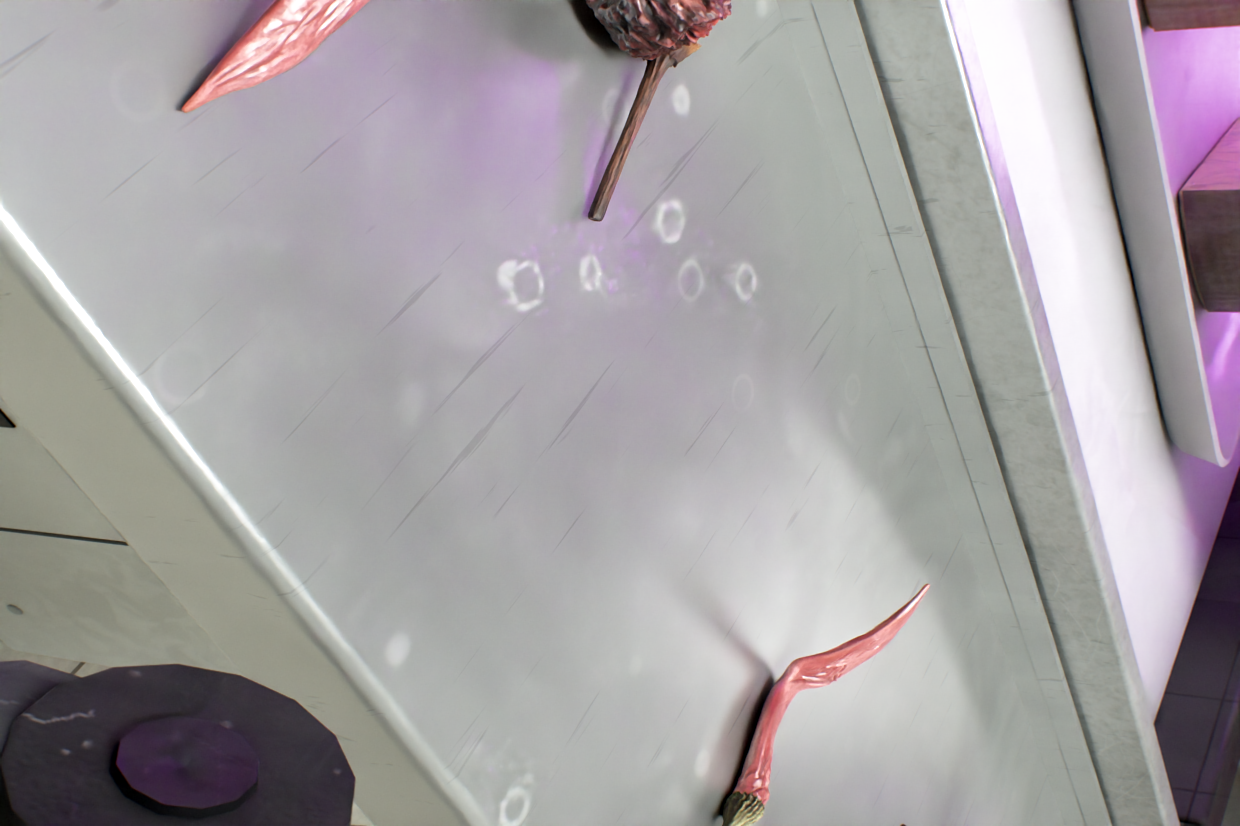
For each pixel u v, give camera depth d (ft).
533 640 1.027
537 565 1.026
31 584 3.083
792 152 1.288
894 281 1.430
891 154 1.322
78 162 0.710
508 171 0.974
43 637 3.273
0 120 0.676
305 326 0.836
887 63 1.277
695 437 1.186
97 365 0.737
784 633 1.330
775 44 1.252
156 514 0.826
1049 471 1.570
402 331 0.901
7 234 0.686
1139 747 1.875
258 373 0.810
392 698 0.915
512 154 0.976
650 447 1.133
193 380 0.774
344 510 0.870
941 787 1.660
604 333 1.074
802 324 1.323
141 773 0.187
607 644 1.102
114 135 0.726
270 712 0.204
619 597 1.111
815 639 1.382
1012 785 1.853
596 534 1.081
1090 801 1.972
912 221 1.369
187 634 2.985
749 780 1.260
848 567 1.430
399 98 0.887
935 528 1.600
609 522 1.094
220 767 0.192
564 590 1.053
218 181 0.780
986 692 1.758
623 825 1.134
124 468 0.800
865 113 1.300
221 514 0.805
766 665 1.306
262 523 0.819
